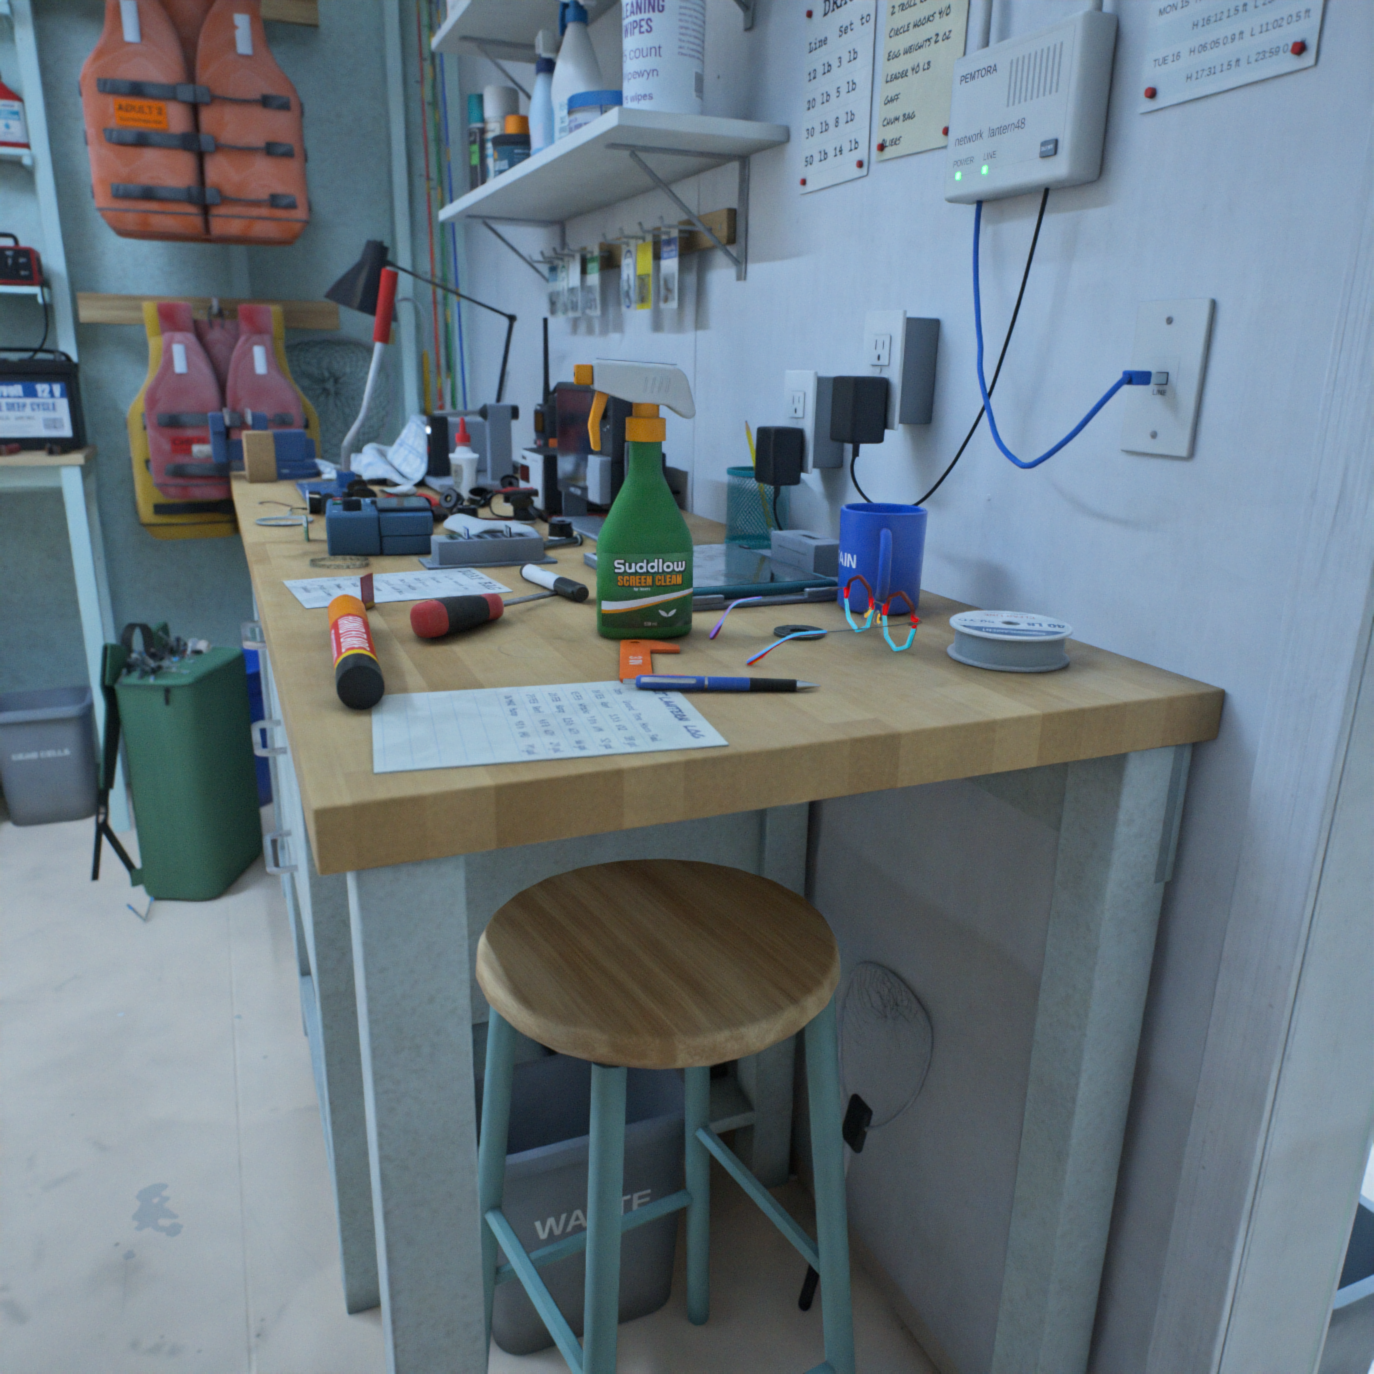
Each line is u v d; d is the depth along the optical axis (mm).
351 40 2777
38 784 2668
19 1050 1834
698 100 1308
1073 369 930
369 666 724
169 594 2966
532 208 1959
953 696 783
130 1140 1631
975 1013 1149
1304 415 738
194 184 2409
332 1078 1244
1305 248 726
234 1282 1385
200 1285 1380
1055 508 967
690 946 937
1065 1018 900
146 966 2092
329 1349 1295
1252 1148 822
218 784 2312
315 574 1171
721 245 1448
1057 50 863
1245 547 791
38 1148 1610
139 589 2934
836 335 1271
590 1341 873
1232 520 799
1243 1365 900
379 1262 725
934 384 1108
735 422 1536
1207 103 784
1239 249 772
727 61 1453
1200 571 830
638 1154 1255
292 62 2740
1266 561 776
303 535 1420
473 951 1287
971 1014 1156
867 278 1201
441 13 2768
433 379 3080
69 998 1984
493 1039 1021
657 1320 1343
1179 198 814
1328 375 707
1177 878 880
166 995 1999
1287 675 756
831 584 1096
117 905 2319
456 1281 701
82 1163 1582
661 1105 1379
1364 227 676
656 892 1031
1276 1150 831
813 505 1358
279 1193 1534
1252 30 743
